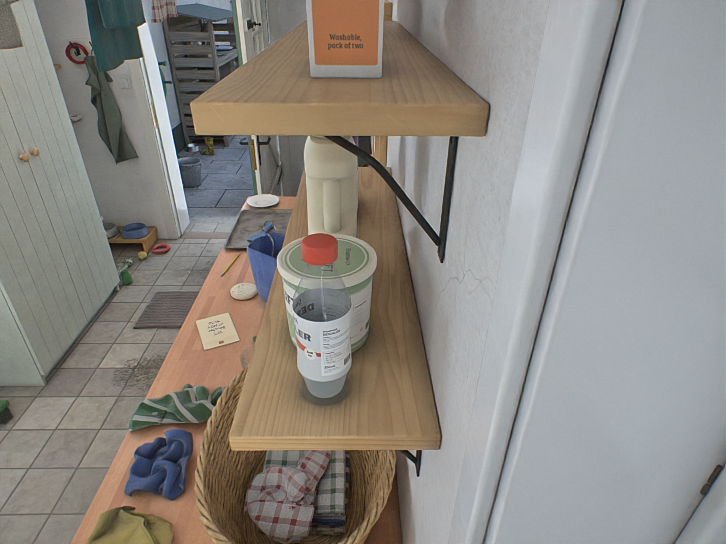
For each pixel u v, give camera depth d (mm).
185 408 1086
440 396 500
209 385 1214
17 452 2104
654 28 153
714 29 153
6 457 2082
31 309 2310
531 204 208
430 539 564
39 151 2315
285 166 3541
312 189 648
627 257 197
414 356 589
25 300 2268
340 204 623
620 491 281
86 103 3308
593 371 230
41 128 2383
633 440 257
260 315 1471
